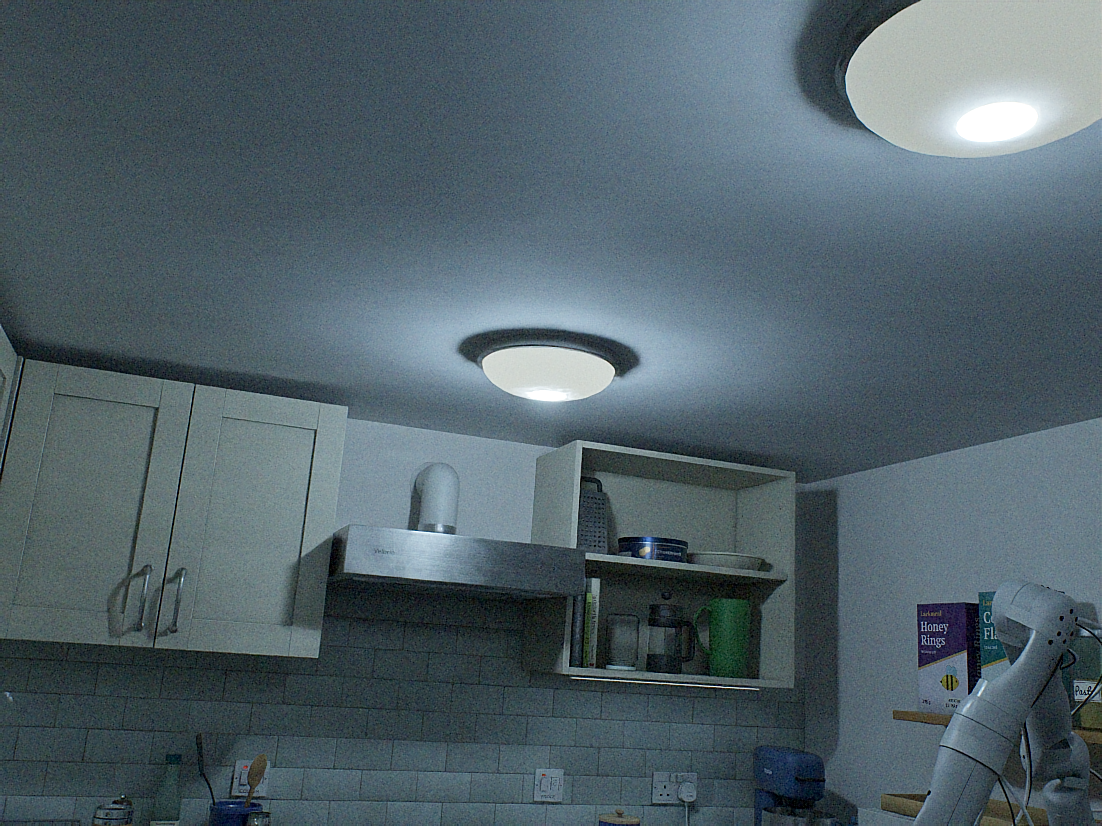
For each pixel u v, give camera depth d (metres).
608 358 2.027
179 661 2.541
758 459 3.004
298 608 2.365
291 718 2.609
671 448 2.934
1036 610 1.510
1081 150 1.171
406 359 2.212
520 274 1.672
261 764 2.382
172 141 1.300
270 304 1.909
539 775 2.804
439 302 1.834
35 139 1.320
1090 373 1.984
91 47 1.101
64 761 2.408
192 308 1.965
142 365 2.416
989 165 1.219
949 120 0.973
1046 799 1.697
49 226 1.607
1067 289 1.578
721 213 1.397
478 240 1.546
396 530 2.346
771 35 0.999
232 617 2.316
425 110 1.183
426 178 1.354
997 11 0.863
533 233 1.506
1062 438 2.384
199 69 1.129
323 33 1.046
